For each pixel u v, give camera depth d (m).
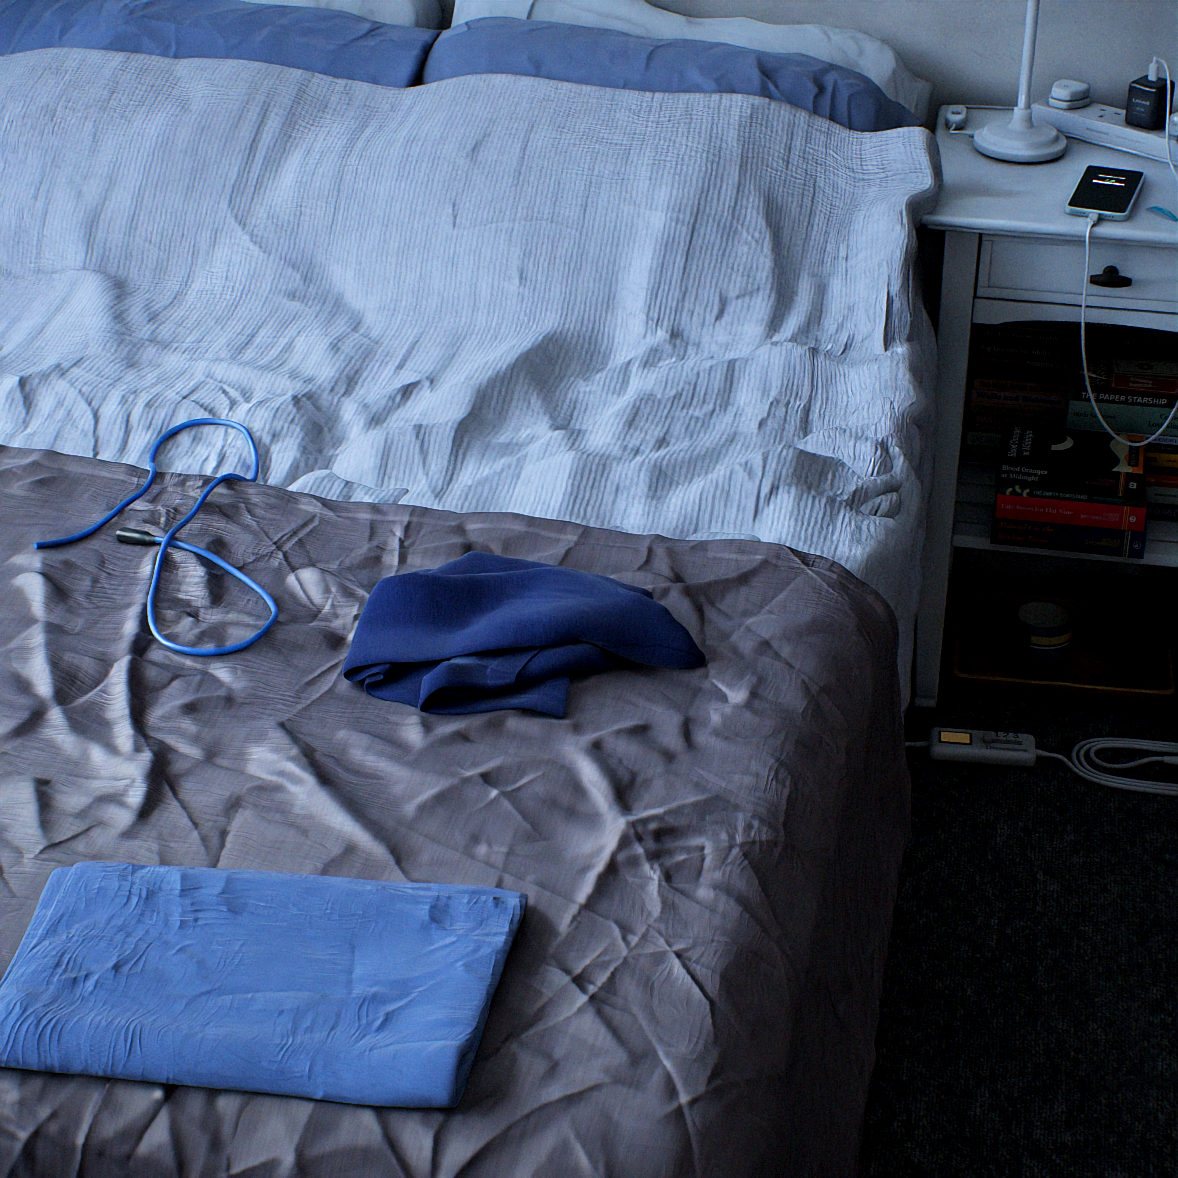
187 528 2.542
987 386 3.398
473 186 3.034
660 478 2.646
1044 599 3.617
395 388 2.818
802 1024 2.007
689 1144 1.790
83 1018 1.852
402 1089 1.795
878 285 2.946
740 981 1.946
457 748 2.203
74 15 3.335
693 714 2.256
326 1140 1.803
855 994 2.254
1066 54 3.344
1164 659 3.481
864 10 3.363
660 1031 1.881
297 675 2.302
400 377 2.863
